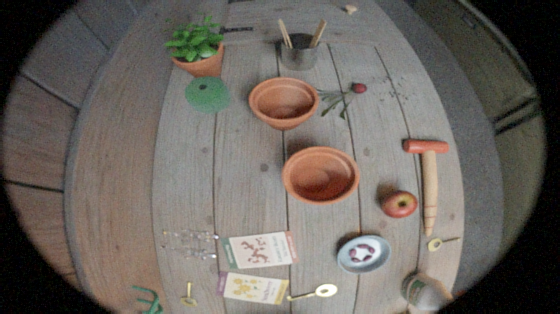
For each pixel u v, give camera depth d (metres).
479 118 1.336
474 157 1.235
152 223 0.381
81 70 0.242
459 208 0.360
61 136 0.222
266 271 0.344
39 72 0.160
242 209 0.387
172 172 0.414
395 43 0.514
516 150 1.012
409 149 0.385
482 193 1.139
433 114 0.435
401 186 0.387
